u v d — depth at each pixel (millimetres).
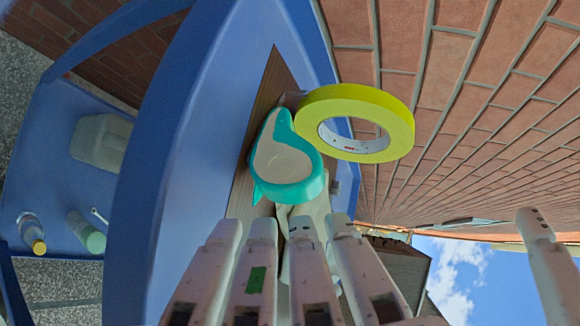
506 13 166
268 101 205
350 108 208
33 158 370
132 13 175
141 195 81
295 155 168
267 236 107
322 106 216
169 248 118
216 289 73
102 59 447
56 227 442
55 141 431
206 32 95
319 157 164
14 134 367
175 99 88
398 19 251
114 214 85
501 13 170
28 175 358
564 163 407
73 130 483
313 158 163
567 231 1655
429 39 270
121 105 751
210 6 102
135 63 466
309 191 160
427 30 255
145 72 509
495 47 222
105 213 619
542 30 156
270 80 203
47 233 411
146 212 78
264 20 176
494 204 1140
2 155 337
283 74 225
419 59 313
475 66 275
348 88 200
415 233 7879
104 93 665
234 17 140
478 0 171
